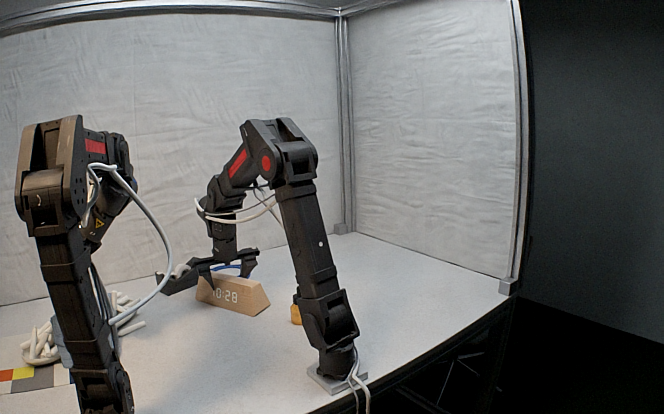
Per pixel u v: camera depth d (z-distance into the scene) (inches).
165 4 37.58
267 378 25.59
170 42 40.59
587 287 77.45
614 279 70.40
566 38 70.49
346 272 44.33
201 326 32.85
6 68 29.22
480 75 36.80
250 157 25.45
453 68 39.65
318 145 55.38
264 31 47.24
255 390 24.20
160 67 40.67
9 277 33.39
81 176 14.96
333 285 24.57
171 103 42.39
